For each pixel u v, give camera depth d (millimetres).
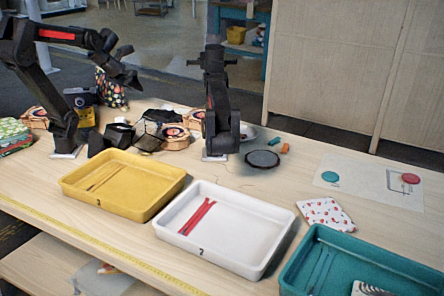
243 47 4353
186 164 1227
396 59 2547
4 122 1288
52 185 1111
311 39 2764
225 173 1188
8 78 4063
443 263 897
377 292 796
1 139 1213
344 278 841
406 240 957
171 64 4671
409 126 2689
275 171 1207
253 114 3483
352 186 1148
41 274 1479
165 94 3835
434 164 2813
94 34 1204
